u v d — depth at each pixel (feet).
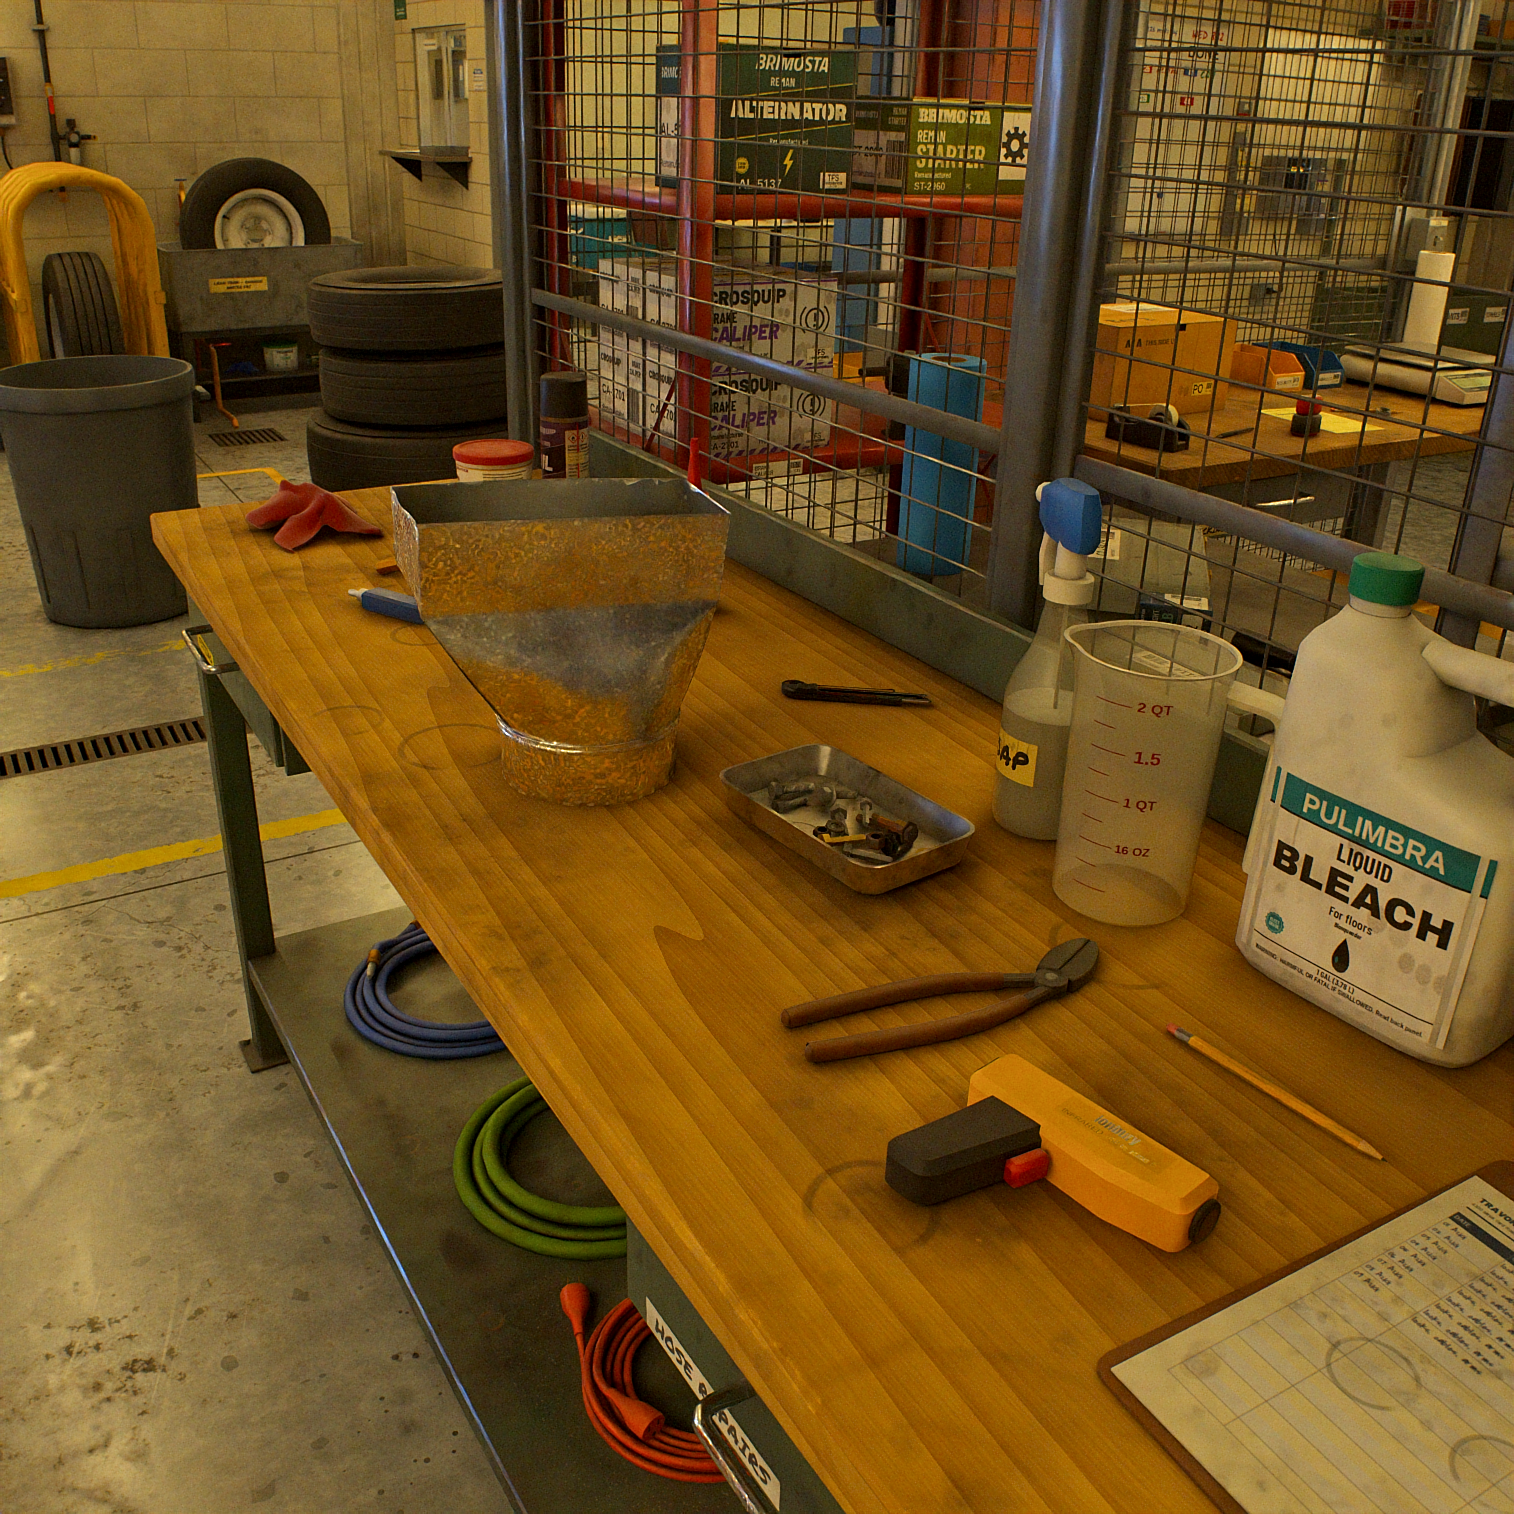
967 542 5.951
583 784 3.854
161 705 11.686
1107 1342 2.240
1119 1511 1.959
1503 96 22.475
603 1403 4.732
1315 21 19.747
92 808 9.997
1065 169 4.100
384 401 13.854
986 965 3.229
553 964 3.177
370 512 6.466
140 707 11.636
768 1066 2.868
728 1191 2.534
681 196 6.374
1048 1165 2.518
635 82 29.555
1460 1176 2.613
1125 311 9.264
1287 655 4.991
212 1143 6.876
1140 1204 2.405
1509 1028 2.929
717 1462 2.375
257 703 5.371
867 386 8.970
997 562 4.724
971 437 4.816
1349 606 2.937
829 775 4.004
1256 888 3.160
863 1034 2.902
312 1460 5.277
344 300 13.554
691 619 3.833
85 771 10.528
